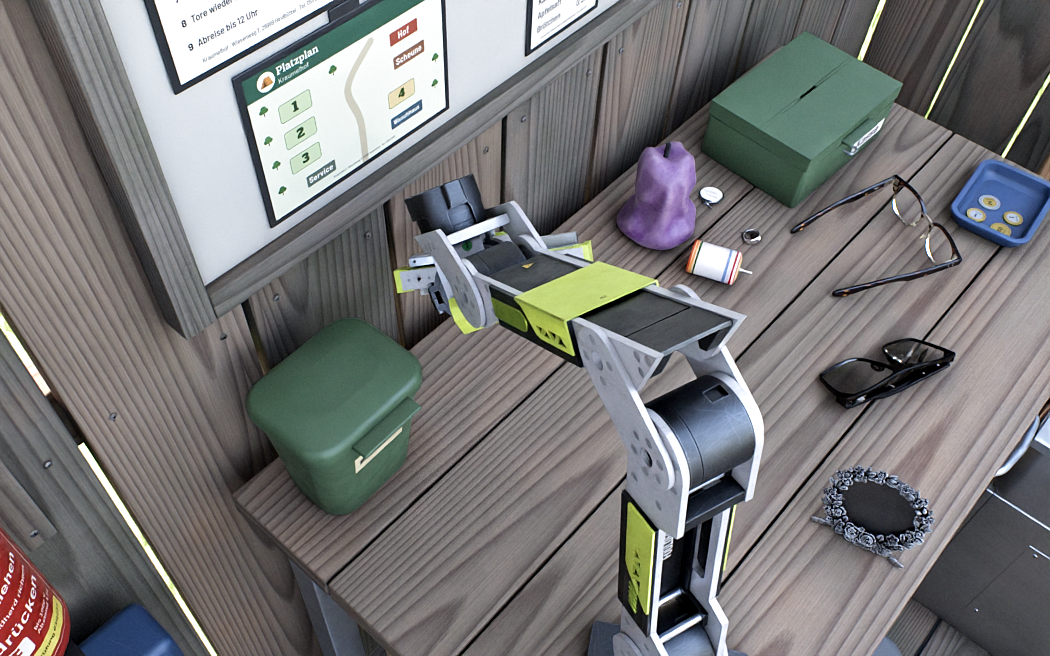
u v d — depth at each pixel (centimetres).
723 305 115.2
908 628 185.3
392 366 88.4
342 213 86.7
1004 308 116.7
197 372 88.5
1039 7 165.3
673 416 55.6
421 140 91.6
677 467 55.3
